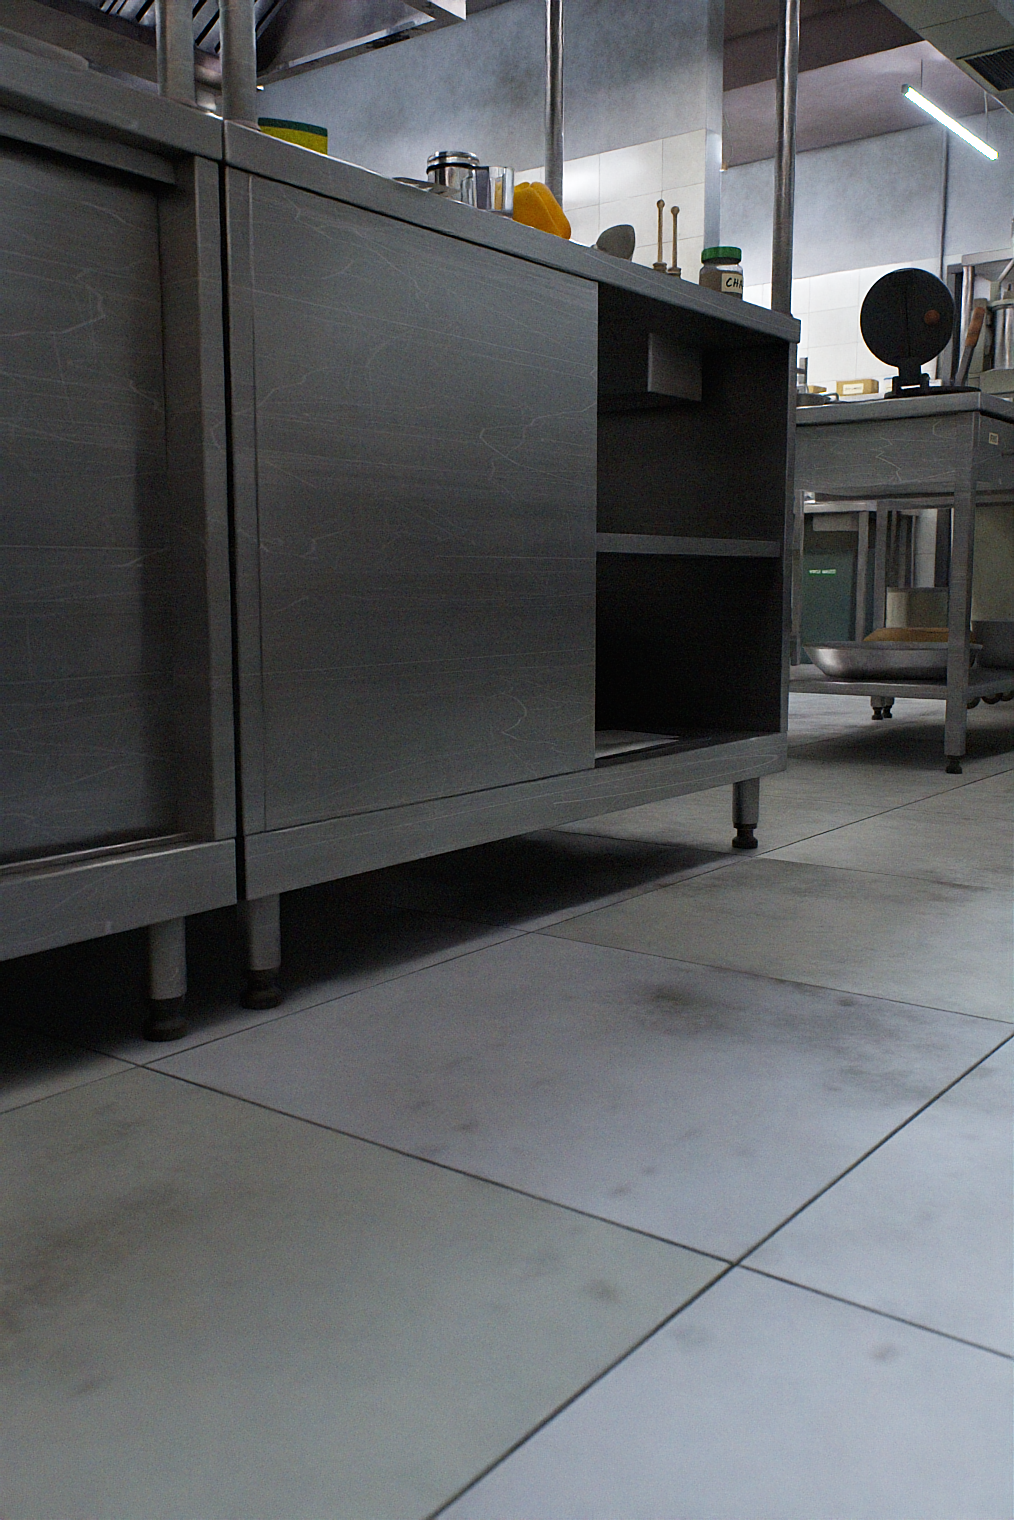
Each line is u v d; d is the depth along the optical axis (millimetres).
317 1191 982
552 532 1695
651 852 2221
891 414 3124
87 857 1215
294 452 1342
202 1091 1176
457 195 1615
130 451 1252
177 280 1253
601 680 2447
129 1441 699
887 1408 725
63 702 1215
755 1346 783
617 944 1652
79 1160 1037
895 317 3261
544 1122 1106
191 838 1308
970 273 4160
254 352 1293
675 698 2357
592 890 1945
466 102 6057
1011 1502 652
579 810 1787
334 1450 690
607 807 1841
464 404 1543
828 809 2642
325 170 1343
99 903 1198
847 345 7855
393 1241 907
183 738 1311
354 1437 701
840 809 2642
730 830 2418
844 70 6080
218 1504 651
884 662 3304
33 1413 723
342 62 6469
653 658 2376
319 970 1544
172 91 1206
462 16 4000
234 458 1283
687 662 2336
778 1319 811
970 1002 1423
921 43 5788
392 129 6325
